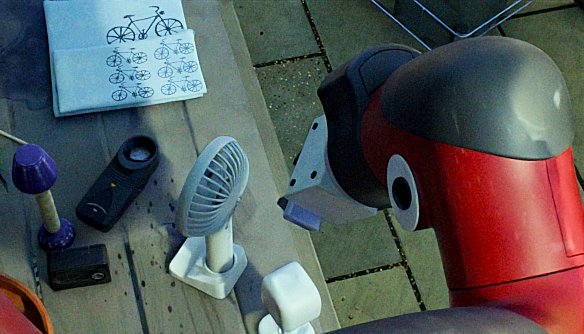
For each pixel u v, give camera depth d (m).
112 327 1.059
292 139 2.295
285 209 0.765
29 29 1.293
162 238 1.123
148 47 1.261
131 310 1.071
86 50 1.254
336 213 0.737
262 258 1.112
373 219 2.178
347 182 0.664
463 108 0.531
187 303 1.078
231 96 1.241
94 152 1.186
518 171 0.531
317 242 2.141
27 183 0.988
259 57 2.431
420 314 0.421
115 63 1.248
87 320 1.063
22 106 1.222
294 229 1.135
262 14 2.512
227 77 1.258
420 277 2.100
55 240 1.099
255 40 2.462
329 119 0.675
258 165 1.183
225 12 1.321
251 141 1.203
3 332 0.236
